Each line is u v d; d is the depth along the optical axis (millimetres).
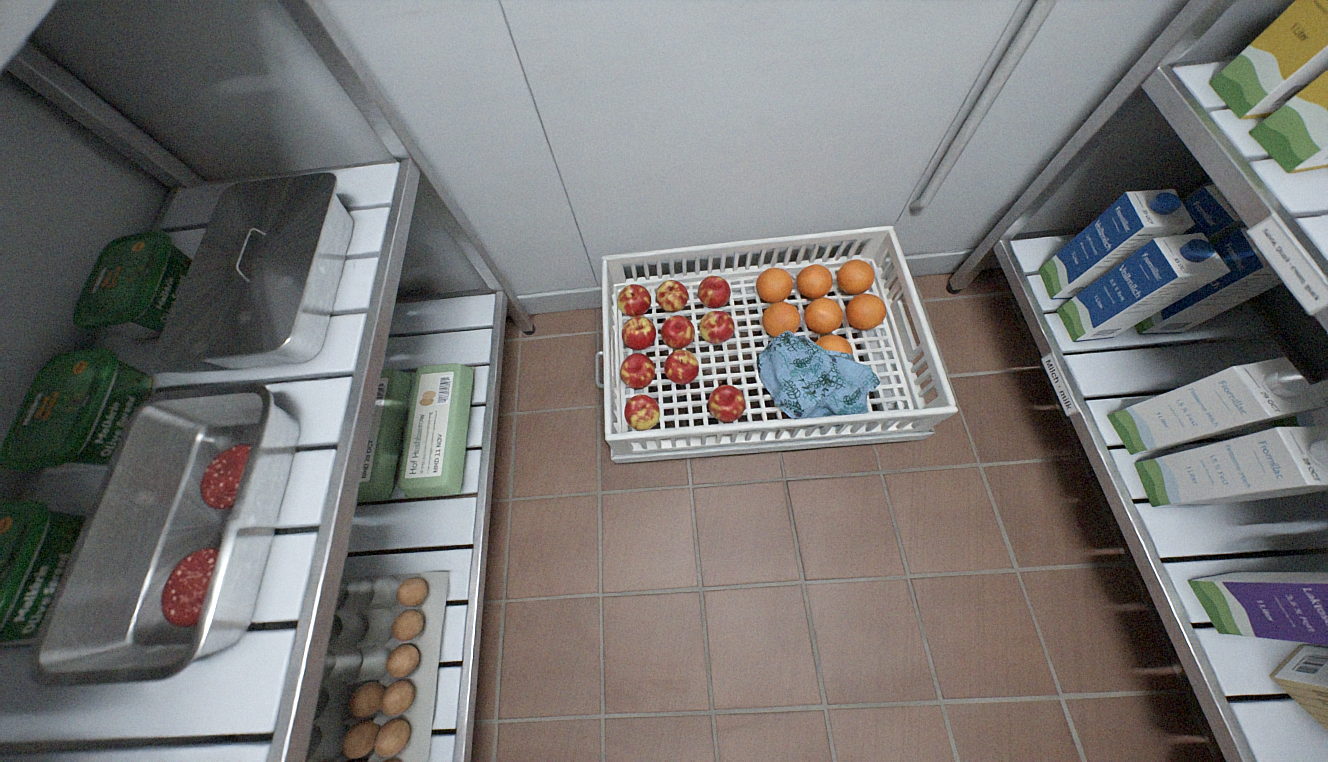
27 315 586
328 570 488
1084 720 833
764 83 727
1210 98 624
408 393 951
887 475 1033
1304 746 632
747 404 957
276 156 797
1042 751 821
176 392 511
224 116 726
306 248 578
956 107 785
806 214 1003
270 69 665
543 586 1006
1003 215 1043
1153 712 828
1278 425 789
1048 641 884
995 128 828
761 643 926
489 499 893
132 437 496
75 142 651
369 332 599
